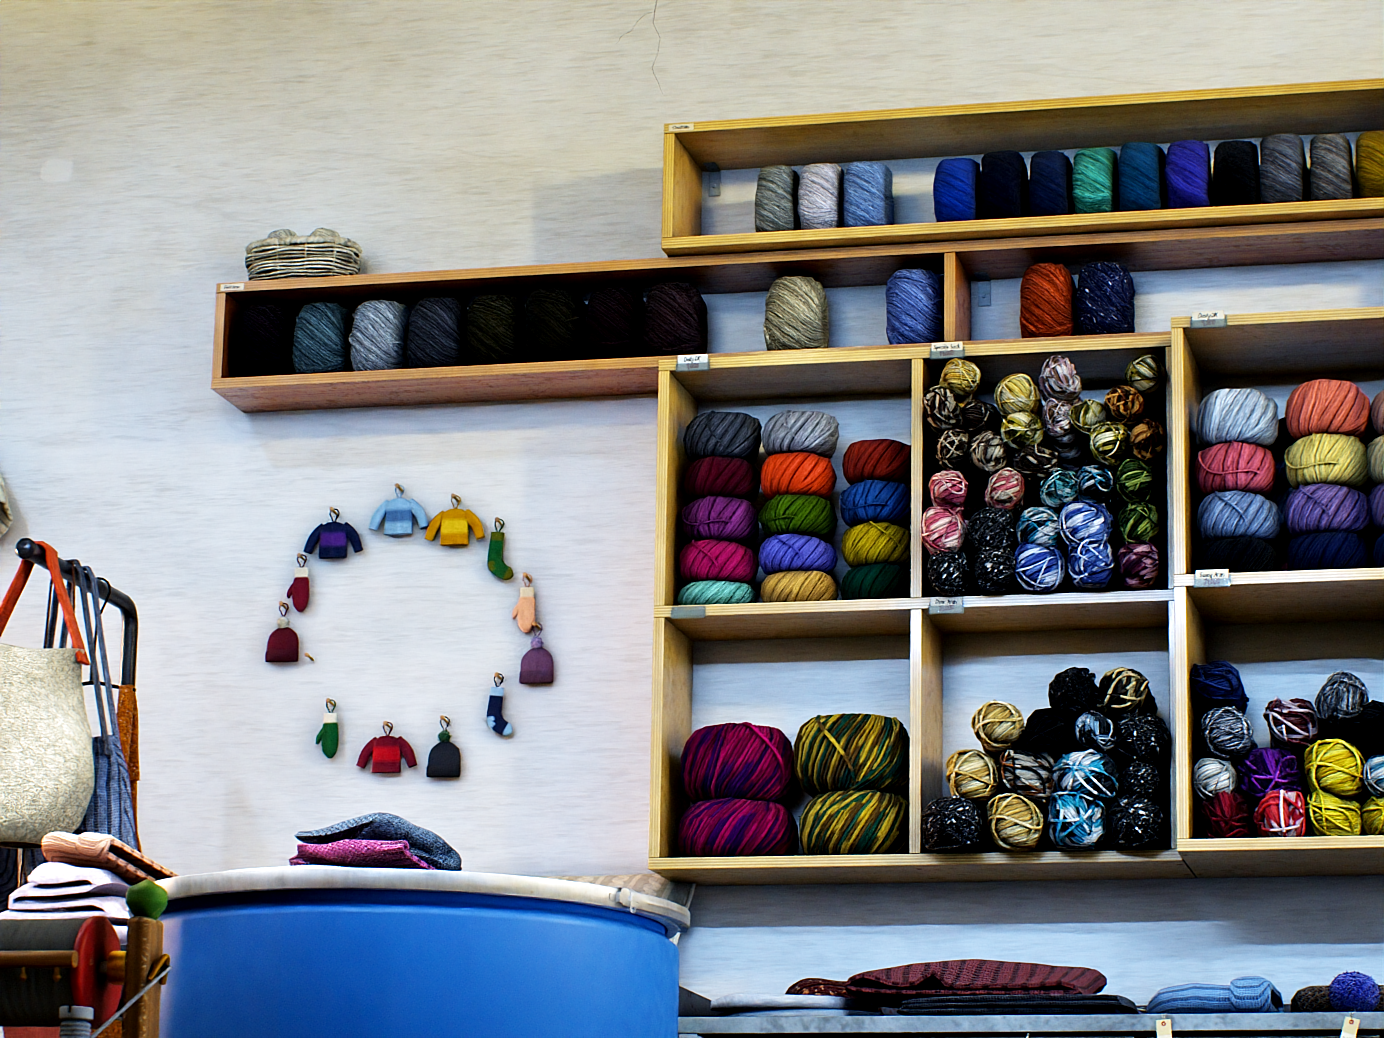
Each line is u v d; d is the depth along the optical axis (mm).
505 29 6304
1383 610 5637
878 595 5741
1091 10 6056
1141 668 5784
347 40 6372
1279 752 5474
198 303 6324
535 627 6041
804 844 5704
